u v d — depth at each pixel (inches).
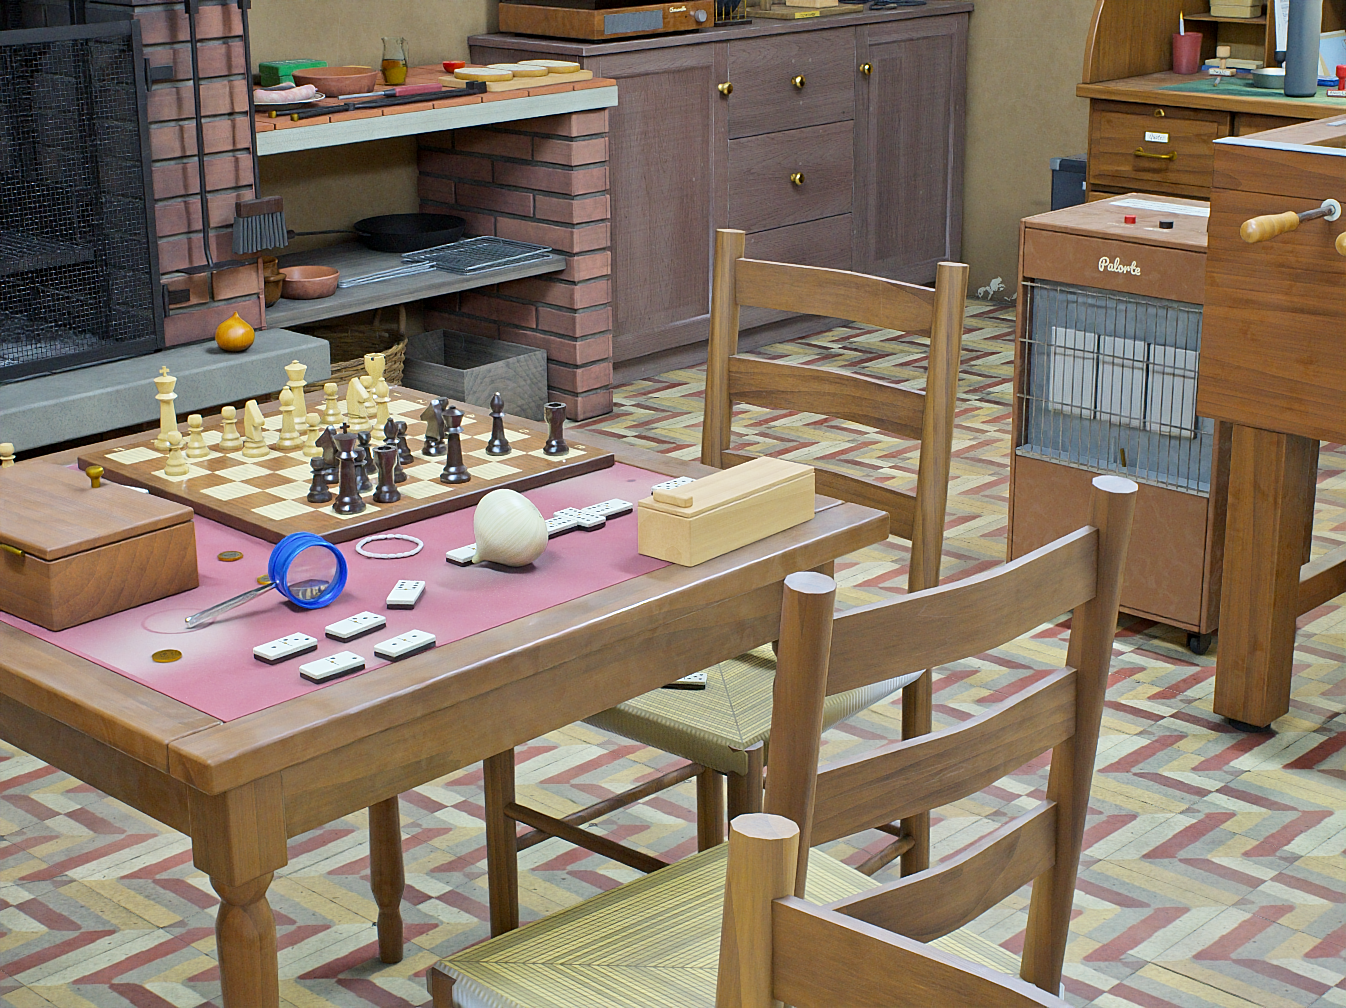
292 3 199.71
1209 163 200.90
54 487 78.52
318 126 176.62
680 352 225.58
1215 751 133.88
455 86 194.79
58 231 155.25
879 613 60.04
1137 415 146.85
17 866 120.47
